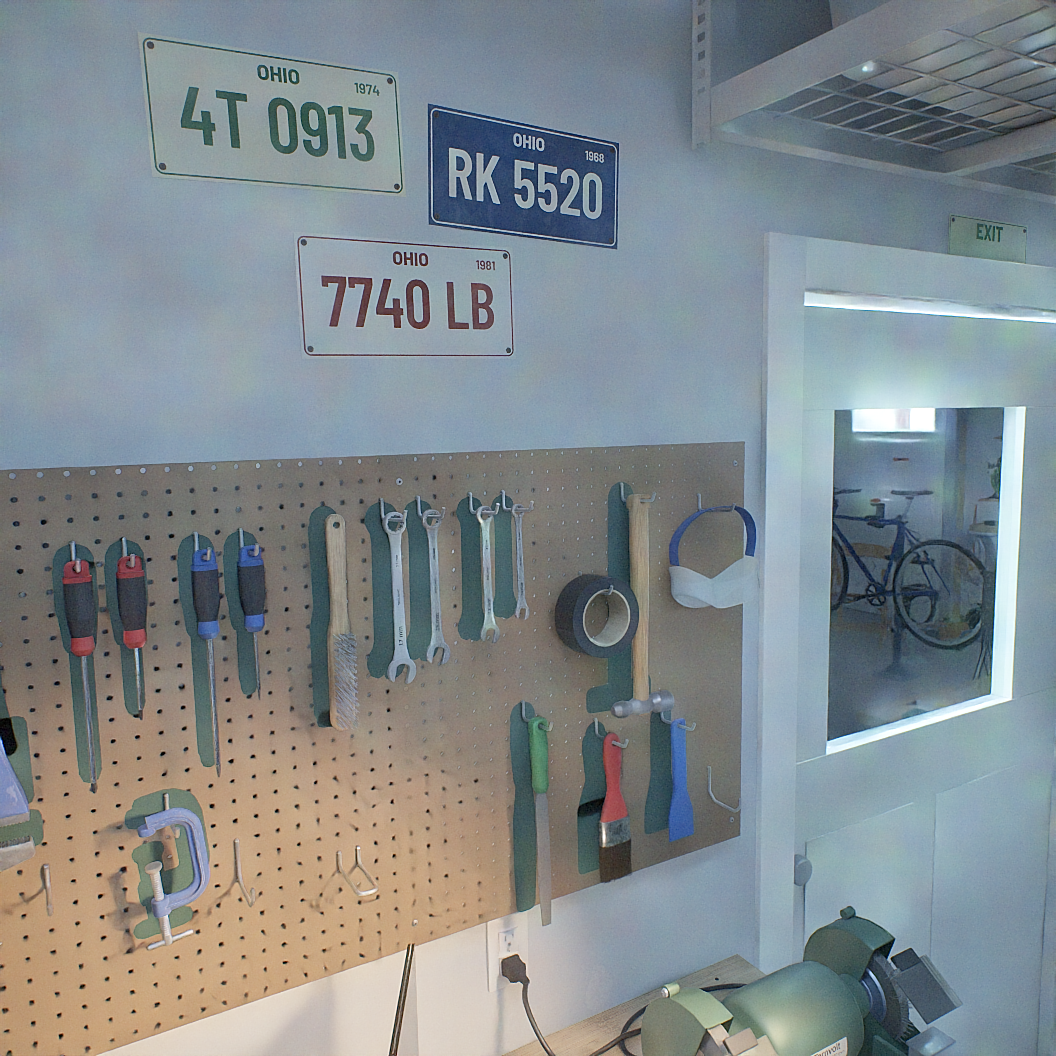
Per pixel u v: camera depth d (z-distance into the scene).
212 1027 1.108
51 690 0.958
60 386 0.957
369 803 1.161
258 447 1.070
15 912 0.960
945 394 1.883
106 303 0.972
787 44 1.439
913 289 1.632
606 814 1.298
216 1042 1.112
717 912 1.544
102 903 1.005
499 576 1.229
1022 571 2.092
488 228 1.196
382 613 1.145
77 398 0.967
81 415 0.970
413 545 1.158
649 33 1.301
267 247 1.054
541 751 1.224
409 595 1.162
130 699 0.999
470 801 1.239
